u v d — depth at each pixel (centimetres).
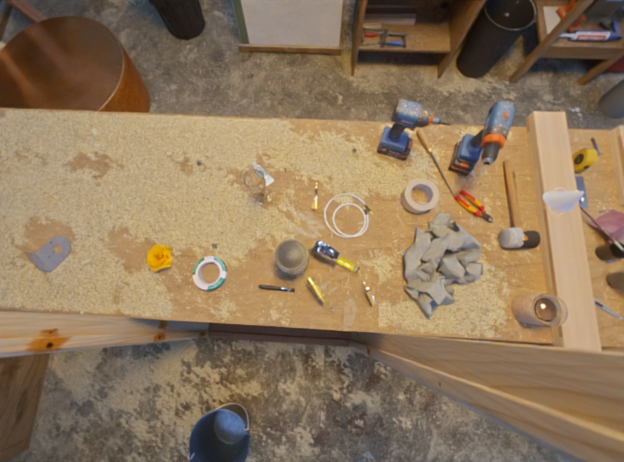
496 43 182.9
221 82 219.3
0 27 230.7
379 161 108.4
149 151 111.5
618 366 21.5
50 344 69.2
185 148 111.3
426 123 86.8
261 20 203.4
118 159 110.9
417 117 86.0
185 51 225.9
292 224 104.0
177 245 103.4
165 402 173.6
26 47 182.6
